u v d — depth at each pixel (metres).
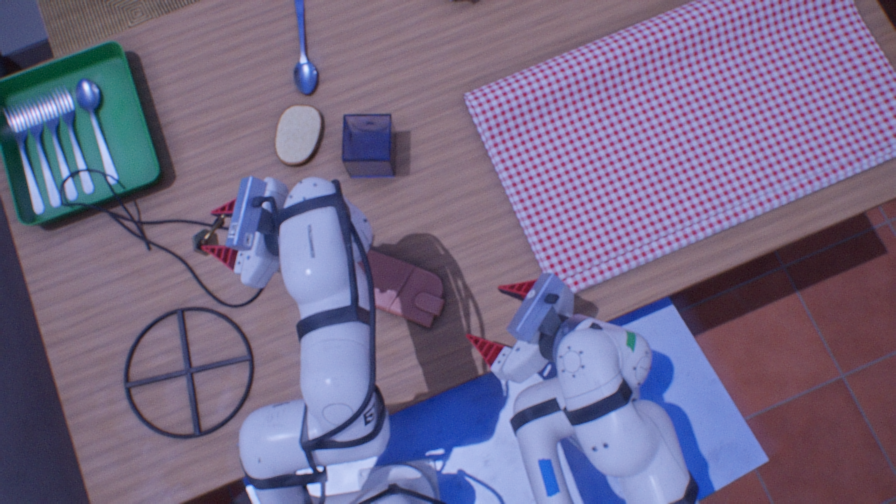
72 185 1.273
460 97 1.290
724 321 1.921
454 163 1.263
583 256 1.208
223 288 1.230
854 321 1.908
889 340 1.895
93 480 1.170
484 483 1.253
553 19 1.316
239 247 0.927
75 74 1.323
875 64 1.265
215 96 1.308
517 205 1.229
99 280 1.242
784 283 1.937
